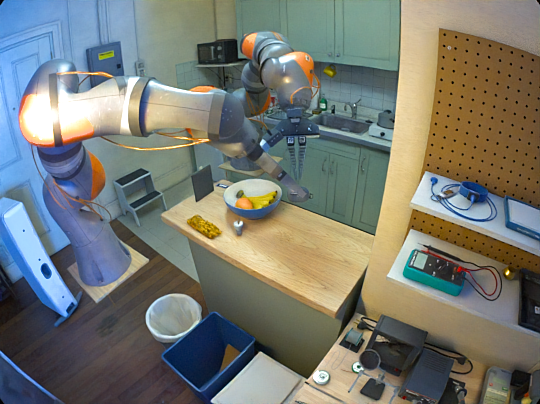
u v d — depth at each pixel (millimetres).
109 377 1387
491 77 421
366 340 868
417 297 811
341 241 1116
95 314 1809
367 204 2311
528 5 291
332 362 810
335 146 2258
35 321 1646
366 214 2359
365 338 875
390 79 2240
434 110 541
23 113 391
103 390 1298
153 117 549
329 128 2254
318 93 2662
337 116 2540
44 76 415
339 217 2546
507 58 377
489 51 397
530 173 440
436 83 510
